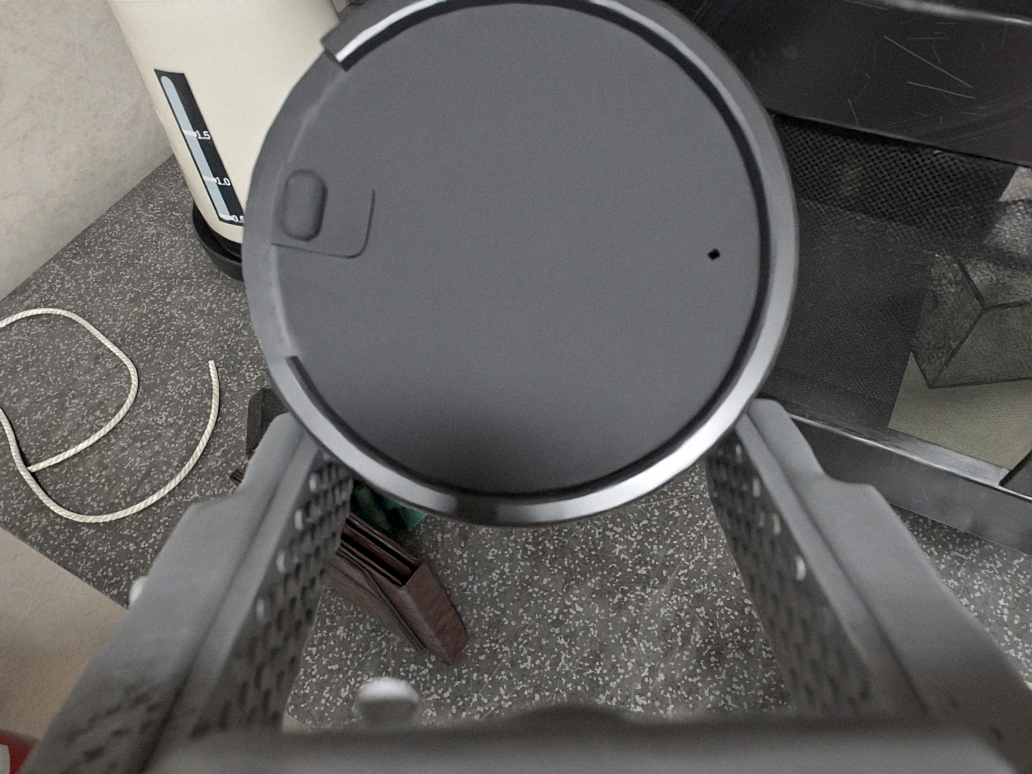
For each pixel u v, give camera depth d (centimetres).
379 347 9.7
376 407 9.7
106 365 50.6
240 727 7.5
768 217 9.4
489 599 38.3
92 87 58.3
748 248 9.7
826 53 21.6
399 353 9.7
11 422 48.4
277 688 8.6
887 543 8.4
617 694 35.0
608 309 9.7
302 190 9.0
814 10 20.9
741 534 10.7
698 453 9.5
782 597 9.1
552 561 39.2
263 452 10.6
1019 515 33.4
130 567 41.4
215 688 6.9
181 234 58.0
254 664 7.9
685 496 40.6
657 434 9.8
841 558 8.2
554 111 9.6
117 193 63.5
